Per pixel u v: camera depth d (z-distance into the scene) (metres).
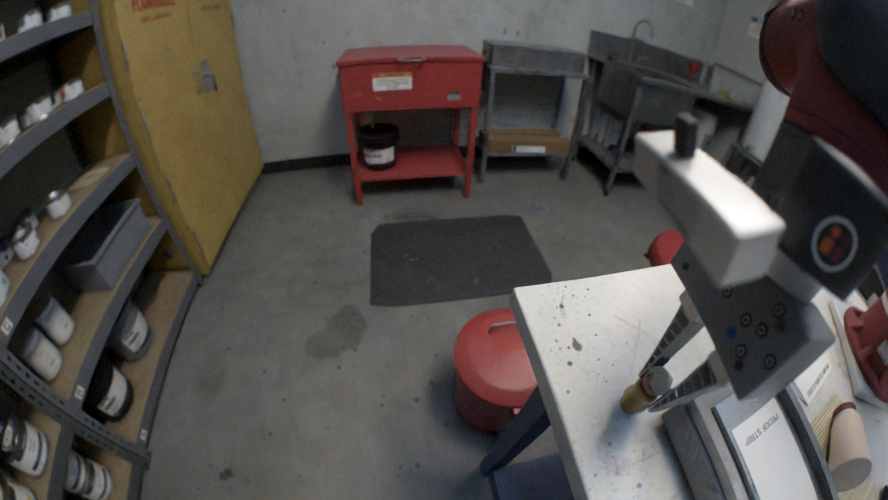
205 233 1.373
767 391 0.109
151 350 0.987
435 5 1.698
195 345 1.147
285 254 1.616
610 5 1.752
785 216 0.086
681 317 0.205
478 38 1.881
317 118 2.079
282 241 1.693
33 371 0.445
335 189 2.103
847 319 0.238
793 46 0.094
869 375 0.155
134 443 0.674
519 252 1.672
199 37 1.156
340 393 1.076
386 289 1.460
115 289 0.784
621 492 0.180
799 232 0.079
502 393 0.739
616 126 2.111
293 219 1.846
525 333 0.315
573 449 0.213
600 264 1.624
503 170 2.354
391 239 1.722
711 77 2.142
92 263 0.677
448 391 1.106
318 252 1.637
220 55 1.407
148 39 0.781
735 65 1.824
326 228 1.788
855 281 0.059
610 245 1.745
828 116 0.066
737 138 1.970
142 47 0.759
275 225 1.800
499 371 0.777
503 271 1.566
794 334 0.090
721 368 0.143
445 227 1.811
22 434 0.228
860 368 0.176
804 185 0.076
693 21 1.800
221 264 1.534
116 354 0.927
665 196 0.121
